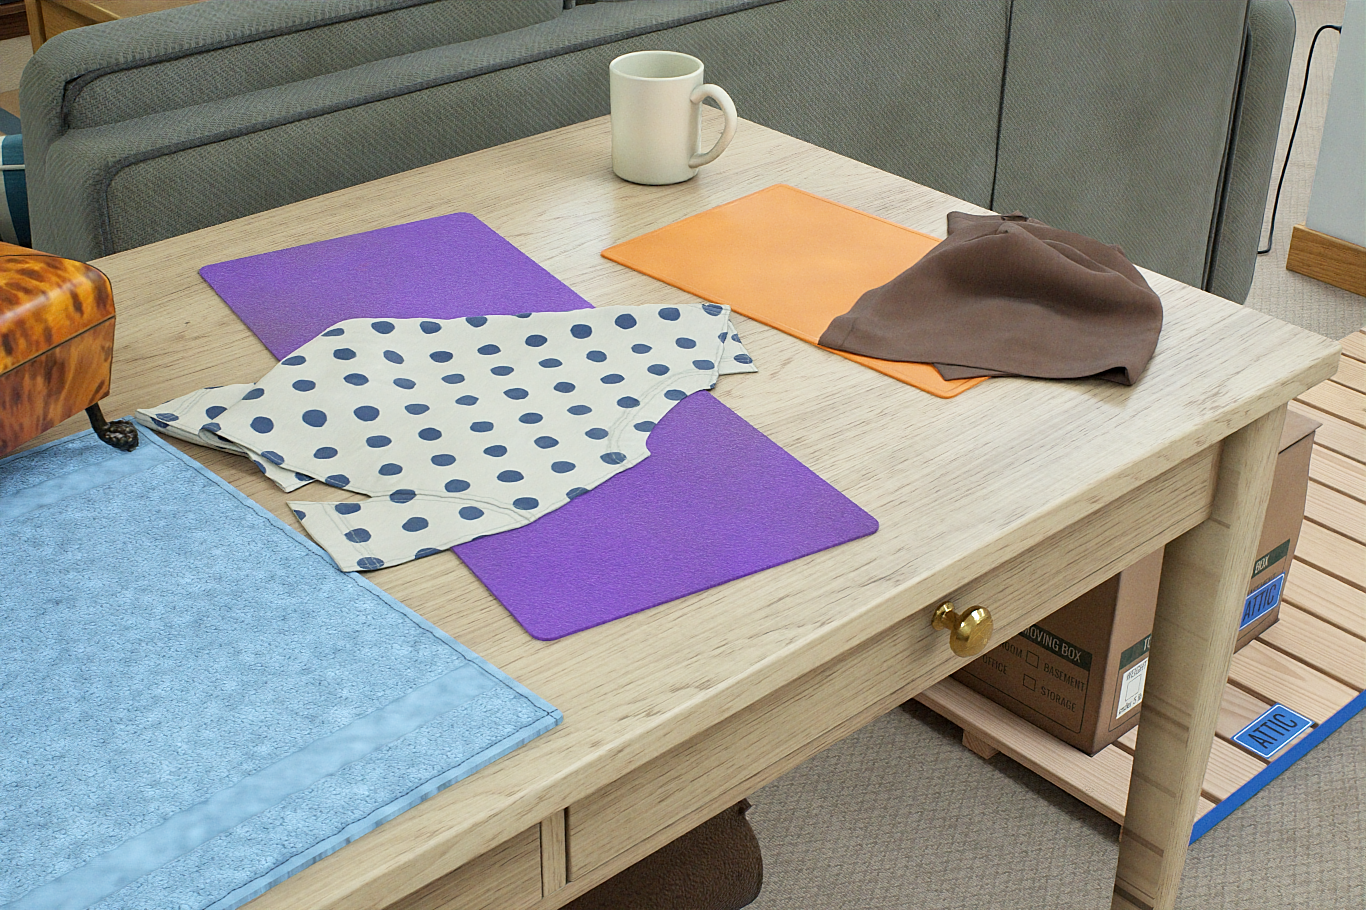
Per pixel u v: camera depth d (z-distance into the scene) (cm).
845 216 149.0
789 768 108.6
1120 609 191.4
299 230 145.7
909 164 215.9
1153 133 249.5
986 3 214.2
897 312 131.1
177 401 118.1
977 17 213.8
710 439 116.1
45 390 106.2
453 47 172.1
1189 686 142.1
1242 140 269.6
